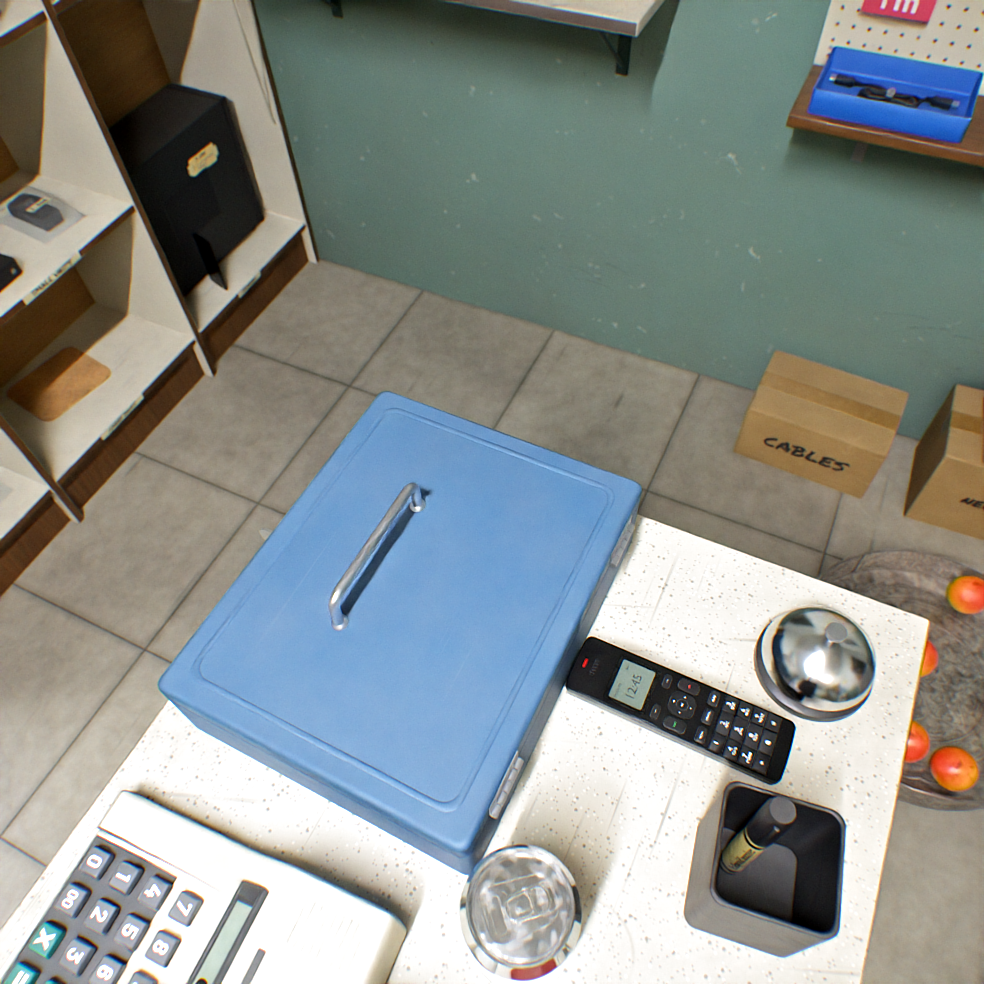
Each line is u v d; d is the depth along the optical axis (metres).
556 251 1.947
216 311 2.035
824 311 1.744
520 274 2.057
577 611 0.563
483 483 0.630
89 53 1.822
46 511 1.773
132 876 0.519
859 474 1.748
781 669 0.582
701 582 0.663
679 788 0.569
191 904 0.508
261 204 2.258
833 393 1.777
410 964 0.512
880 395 1.770
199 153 1.933
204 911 0.511
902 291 1.628
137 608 1.708
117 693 1.599
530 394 2.022
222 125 1.970
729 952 0.510
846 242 1.602
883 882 1.355
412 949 0.517
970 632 1.603
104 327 2.015
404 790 0.495
